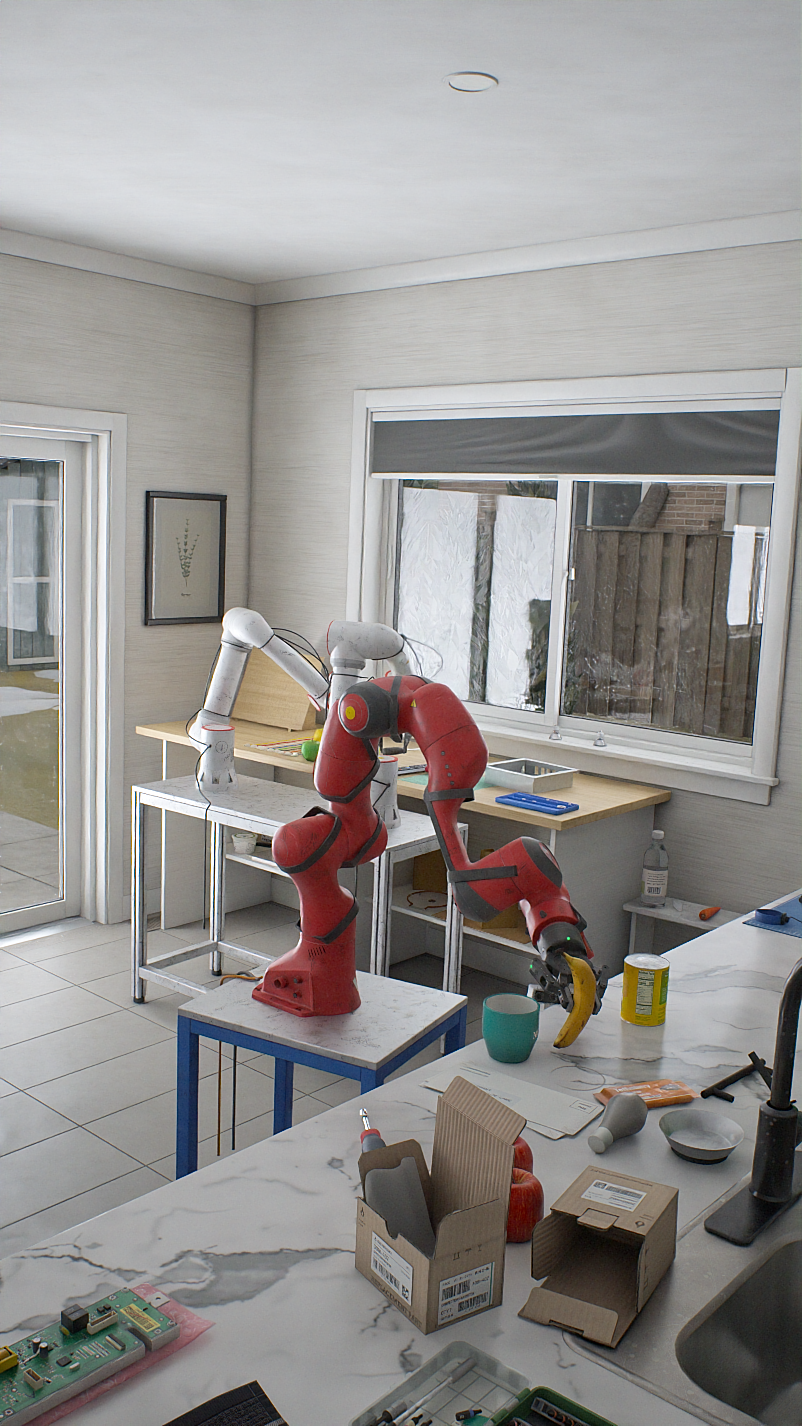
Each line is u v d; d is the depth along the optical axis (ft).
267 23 8.139
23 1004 14.201
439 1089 5.809
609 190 11.833
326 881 7.760
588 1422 3.604
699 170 11.034
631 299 13.716
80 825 17.114
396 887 15.894
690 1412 3.702
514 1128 4.180
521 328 14.721
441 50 8.496
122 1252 4.421
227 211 13.273
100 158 11.425
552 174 11.387
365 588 16.808
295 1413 3.643
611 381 13.918
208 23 8.171
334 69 8.942
